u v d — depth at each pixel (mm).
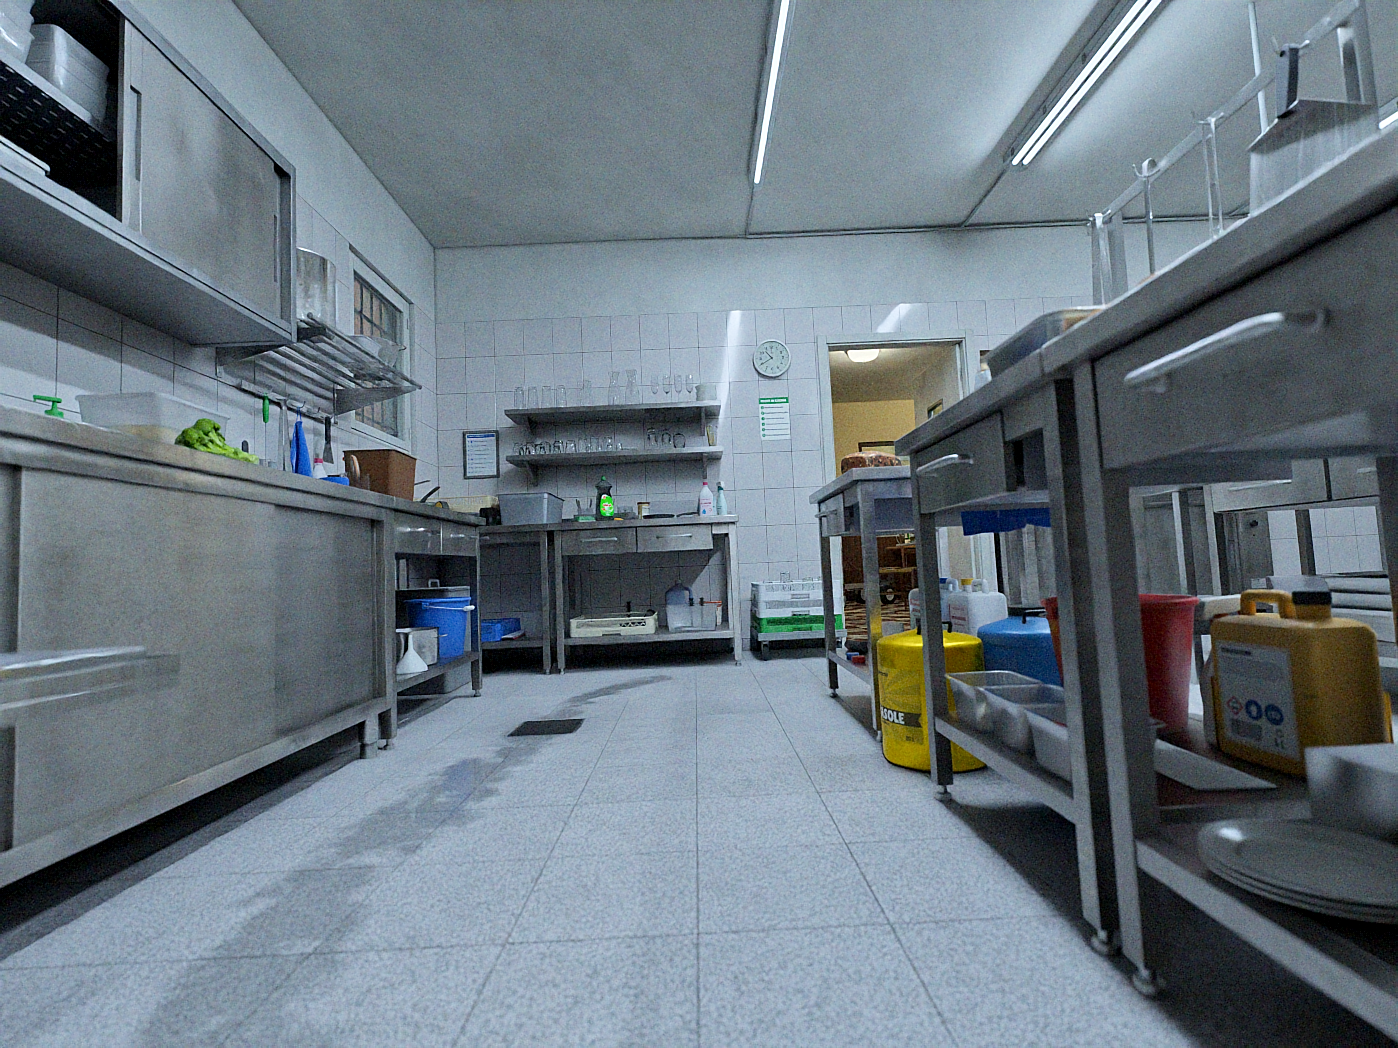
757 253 4621
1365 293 528
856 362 7720
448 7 2674
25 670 668
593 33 2836
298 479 1727
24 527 1033
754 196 4147
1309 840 756
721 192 4086
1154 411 773
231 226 2024
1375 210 517
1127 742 854
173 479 1325
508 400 4538
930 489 1510
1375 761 831
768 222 4470
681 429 4532
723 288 4602
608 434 4526
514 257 4608
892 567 8840
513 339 4568
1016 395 1069
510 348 4563
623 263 4610
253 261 2120
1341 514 4522
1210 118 1253
